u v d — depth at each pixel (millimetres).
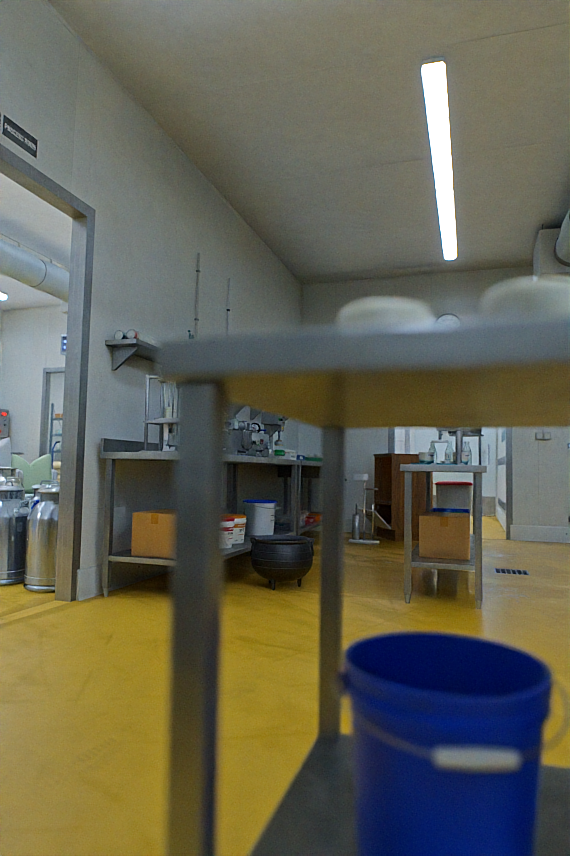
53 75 3018
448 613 3061
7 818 1195
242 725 1672
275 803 1278
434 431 10312
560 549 5757
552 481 6460
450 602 3323
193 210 4586
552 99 3682
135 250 3783
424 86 3491
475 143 4211
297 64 3421
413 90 3635
